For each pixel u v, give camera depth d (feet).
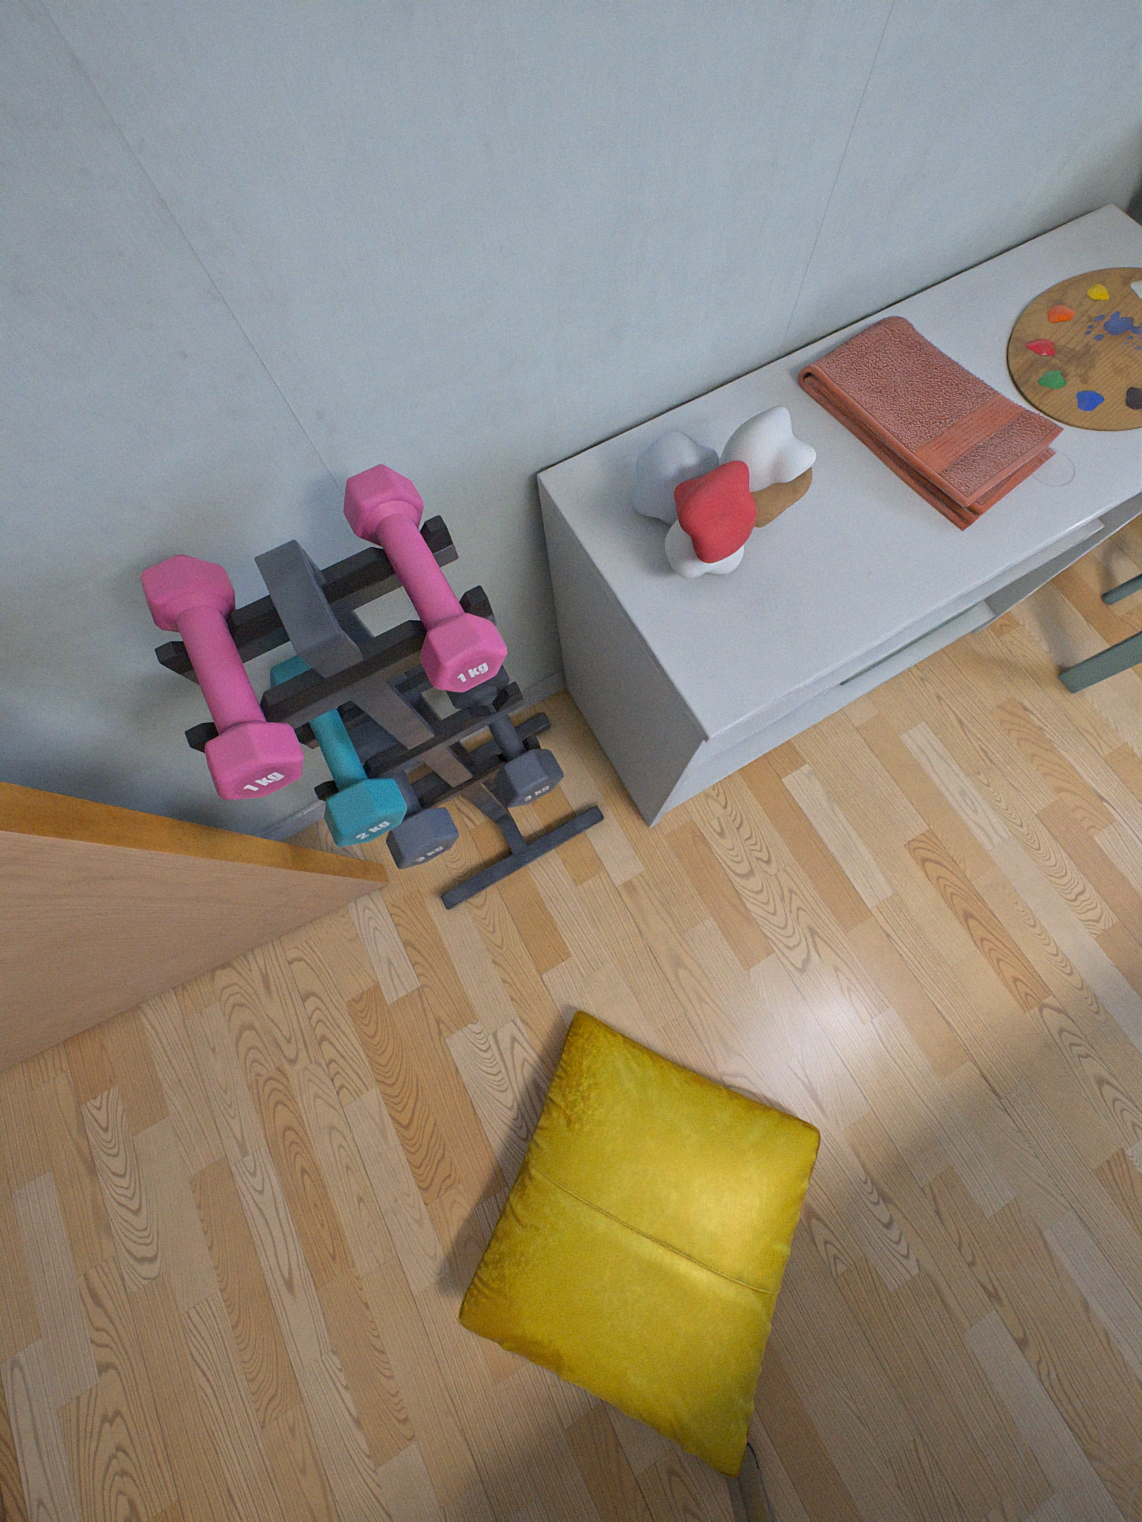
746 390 2.118
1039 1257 2.974
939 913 3.490
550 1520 2.684
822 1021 3.315
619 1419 2.791
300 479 1.611
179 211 1.035
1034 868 3.567
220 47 0.904
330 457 1.601
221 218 1.071
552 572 2.552
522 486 2.099
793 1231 2.797
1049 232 2.363
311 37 0.943
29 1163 3.127
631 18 1.134
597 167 1.329
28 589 1.475
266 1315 2.921
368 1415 2.801
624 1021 3.321
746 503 1.610
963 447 1.952
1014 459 1.922
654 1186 2.718
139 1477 2.738
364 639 1.608
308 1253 2.998
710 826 3.658
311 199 1.115
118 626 1.710
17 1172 3.115
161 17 0.852
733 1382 2.524
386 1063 3.263
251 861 2.131
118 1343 2.891
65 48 0.832
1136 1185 3.066
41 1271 2.982
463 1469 2.740
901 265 2.149
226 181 1.033
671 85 1.267
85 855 1.494
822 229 1.816
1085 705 3.890
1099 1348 2.861
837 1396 2.812
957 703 3.900
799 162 1.581
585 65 1.159
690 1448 2.499
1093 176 2.291
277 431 1.463
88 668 1.783
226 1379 2.846
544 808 3.700
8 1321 2.920
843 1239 3.002
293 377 1.373
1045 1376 2.830
